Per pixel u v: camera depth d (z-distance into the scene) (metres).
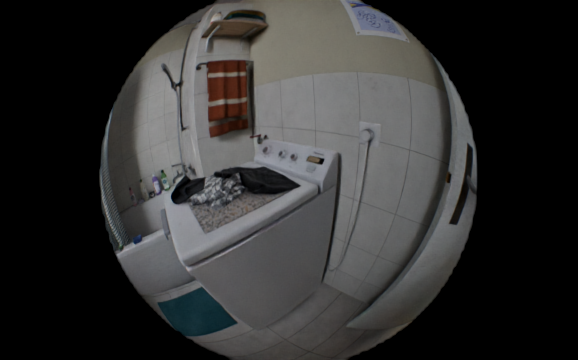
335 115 0.585
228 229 0.354
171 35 0.526
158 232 0.690
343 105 0.544
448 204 0.175
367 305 0.706
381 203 0.554
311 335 0.562
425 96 0.289
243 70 0.737
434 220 0.225
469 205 0.114
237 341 0.468
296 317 0.727
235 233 0.351
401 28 0.151
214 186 0.457
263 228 0.421
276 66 0.688
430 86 0.250
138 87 0.636
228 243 0.340
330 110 0.591
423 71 0.239
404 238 0.496
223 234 0.338
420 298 0.235
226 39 0.621
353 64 0.437
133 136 0.818
